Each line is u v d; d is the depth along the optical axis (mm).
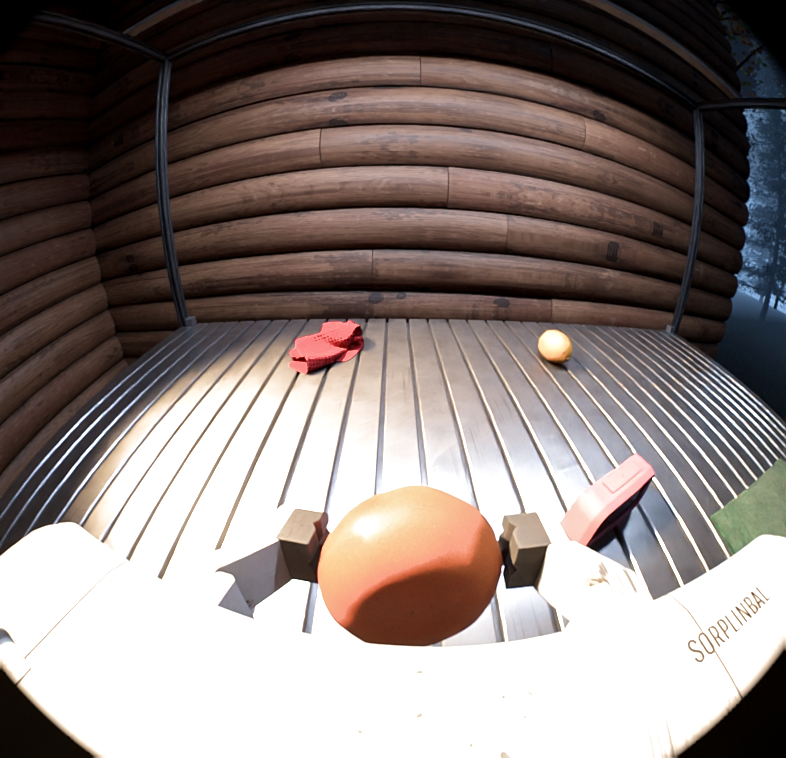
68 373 863
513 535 64
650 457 342
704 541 184
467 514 66
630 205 828
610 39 474
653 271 937
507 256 998
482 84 694
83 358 968
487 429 443
